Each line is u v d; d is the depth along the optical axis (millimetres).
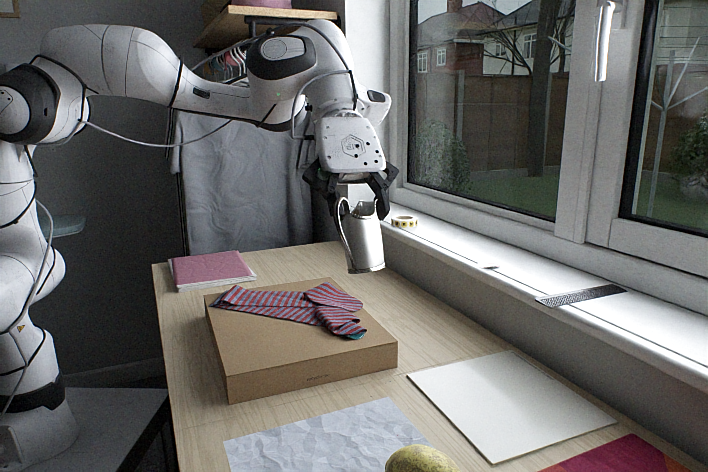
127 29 757
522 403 729
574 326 764
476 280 1028
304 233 1799
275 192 1740
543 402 731
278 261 1420
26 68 724
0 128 707
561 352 831
